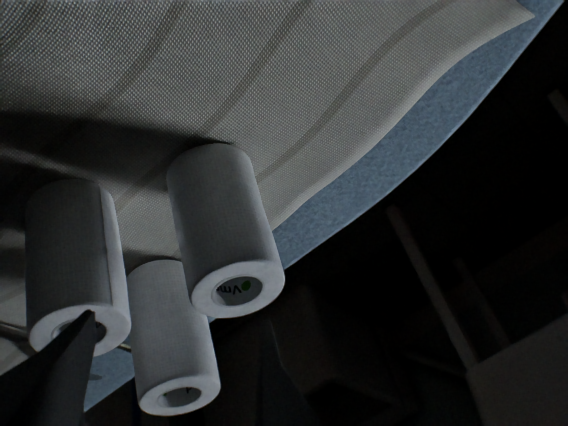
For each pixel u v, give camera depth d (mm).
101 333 310
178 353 355
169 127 325
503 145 1813
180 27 287
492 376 1482
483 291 2227
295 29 302
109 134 319
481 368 1506
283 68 316
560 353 1410
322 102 338
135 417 1692
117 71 295
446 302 1647
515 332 2100
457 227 2045
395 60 329
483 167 1862
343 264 2039
